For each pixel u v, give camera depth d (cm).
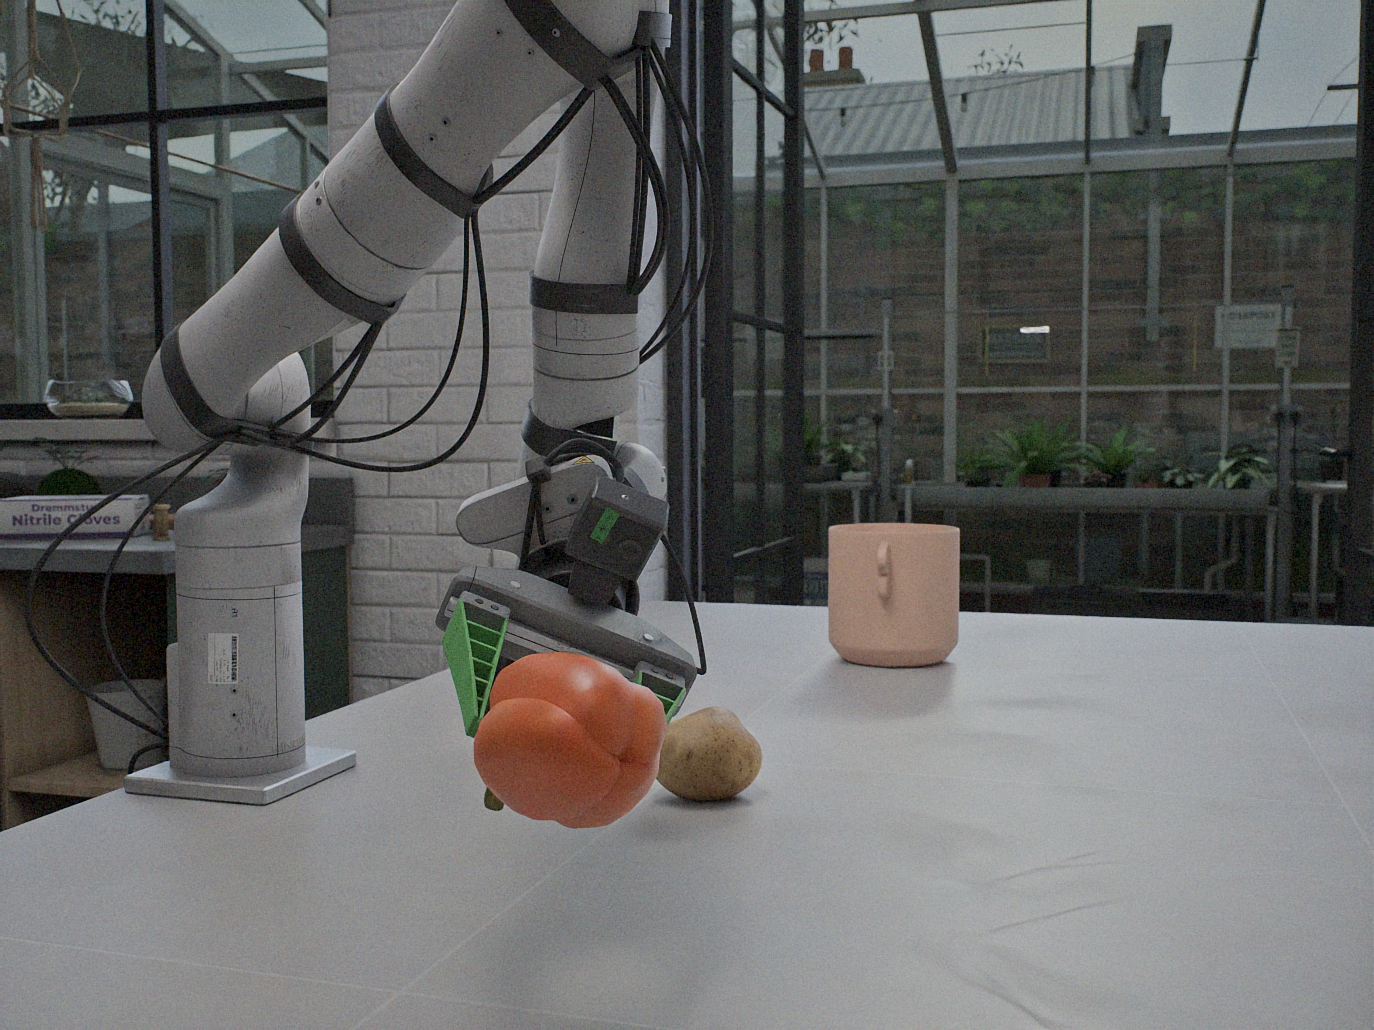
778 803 98.1
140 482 96.0
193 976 67.6
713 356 264.9
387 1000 64.6
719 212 262.6
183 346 97.4
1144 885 80.3
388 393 251.8
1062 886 80.2
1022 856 85.8
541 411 88.2
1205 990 65.3
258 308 92.2
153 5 284.2
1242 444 572.7
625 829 91.9
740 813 95.6
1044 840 89.1
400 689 141.6
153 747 107.3
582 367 86.0
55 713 228.4
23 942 72.2
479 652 66.3
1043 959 69.2
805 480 574.4
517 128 79.8
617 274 84.8
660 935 72.7
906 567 150.3
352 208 85.6
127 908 77.2
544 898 78.5
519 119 79.2
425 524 251.2
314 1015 63.0
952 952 70.2
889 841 89.0
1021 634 177.0
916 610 150.8
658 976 67.3
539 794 57.5
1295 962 68.7
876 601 151.1
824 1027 61.5
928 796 99.8
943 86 549.0
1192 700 134.1
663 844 88.6
